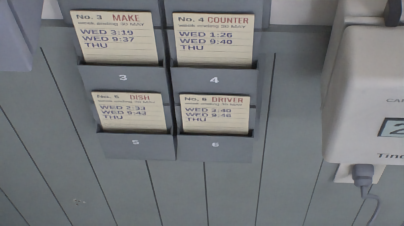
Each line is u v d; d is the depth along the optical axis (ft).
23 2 2.346
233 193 4.363
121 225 5.024
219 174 4.100
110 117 3.197
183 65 2.868
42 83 3.226
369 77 2.298
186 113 3.132
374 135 2.616
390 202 4.381
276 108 3.342
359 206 4.469
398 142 2.660
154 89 2.993
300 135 3.591
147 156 3.483
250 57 2.795
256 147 3.744
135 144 3.362
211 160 3.492
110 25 2.648
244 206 4.562
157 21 2.644
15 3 2.262
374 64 2.313
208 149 3.376
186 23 2.615
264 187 4.250
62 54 2.993
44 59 3.036
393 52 2.328
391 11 2.293
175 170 4.075
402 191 4.210
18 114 3.519
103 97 3.040
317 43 2.787
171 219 4.858
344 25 2.402
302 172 4.019
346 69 2.326
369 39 2.349
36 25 2.504
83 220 4.962
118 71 2.872
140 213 4.775
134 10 2.587
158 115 3.160
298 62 2.967
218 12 2.575
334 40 2.594
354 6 2.398
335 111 2.527
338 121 2.543
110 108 3.123
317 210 4.568
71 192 4.473
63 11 2.687
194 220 4.855
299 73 3.046
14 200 4.654
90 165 4.065
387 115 2.471
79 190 4.435
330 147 2.741
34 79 3.196
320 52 2.844
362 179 3.783
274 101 3.281
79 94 3.304
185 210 4.681
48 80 3.198
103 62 2.875
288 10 2.642
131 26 2.647
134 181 4.257
